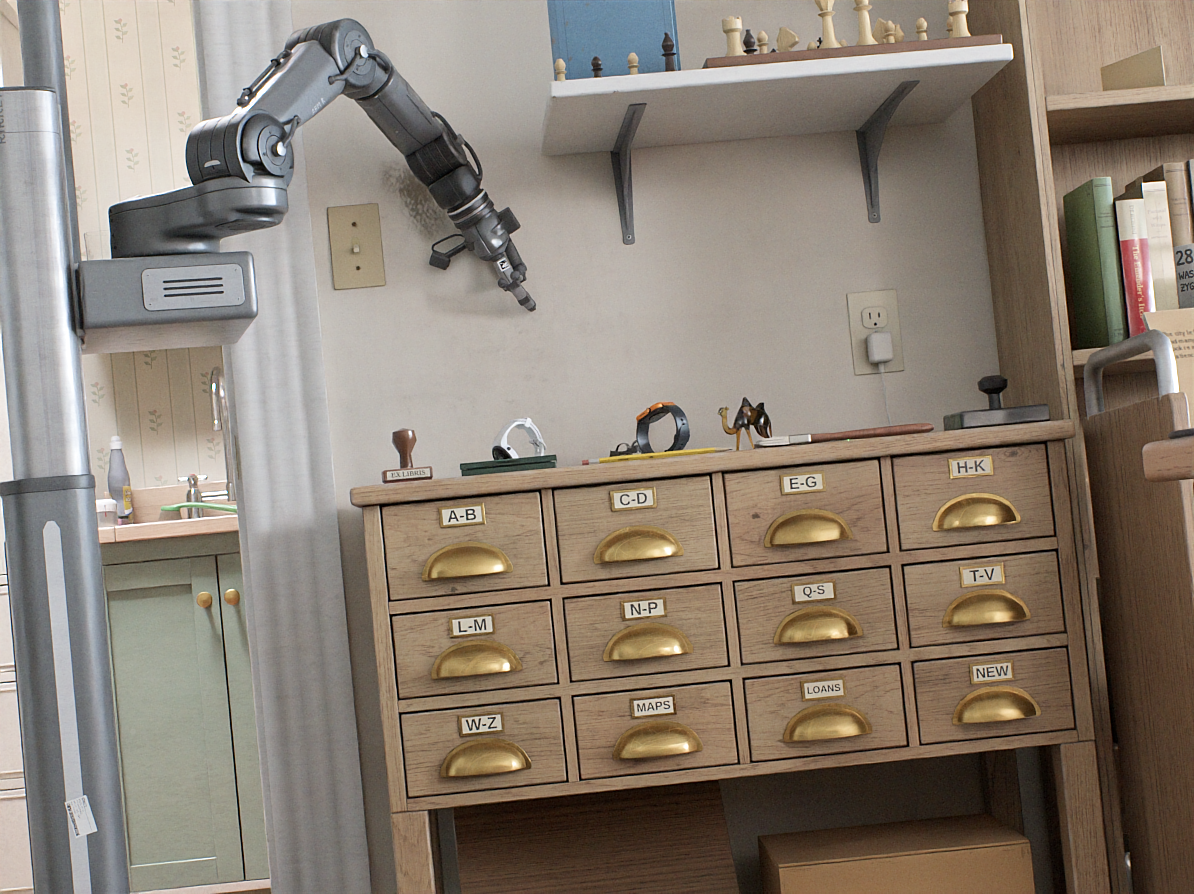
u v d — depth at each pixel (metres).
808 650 2.456
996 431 2.464
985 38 2.574
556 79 2.707
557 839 2.664
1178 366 2.374
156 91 5.205
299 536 2.857
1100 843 2.465
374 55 2.633
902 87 2.659
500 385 2.898
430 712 2.428
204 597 4.555
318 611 2.854
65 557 2.396
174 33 5.214
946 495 2.473
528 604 2.440
